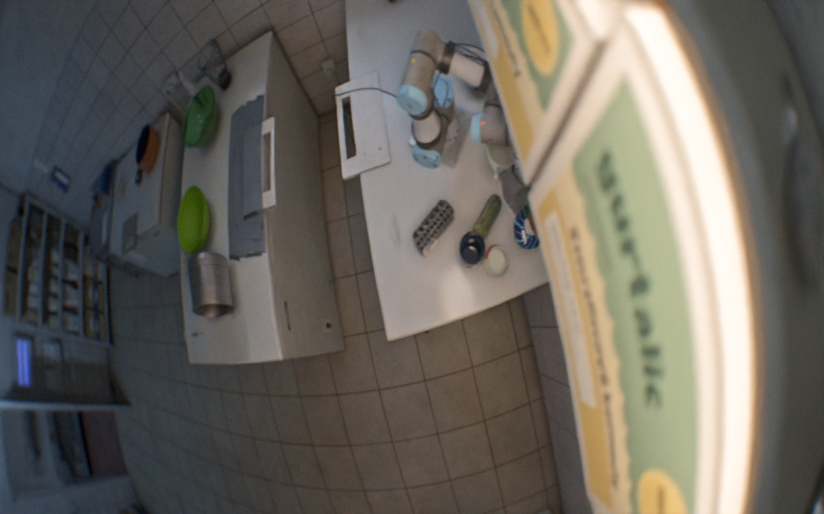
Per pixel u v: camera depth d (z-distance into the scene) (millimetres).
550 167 401
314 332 1329
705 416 118
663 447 168
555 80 333
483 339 1760
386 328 979
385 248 1052
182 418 1415
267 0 1229
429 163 962
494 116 763
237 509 1235
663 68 168
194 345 906
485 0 515
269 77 1319
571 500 1193
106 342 1308
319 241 1727
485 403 1647
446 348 1749
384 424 1608
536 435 1568
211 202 1098
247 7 1190
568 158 342
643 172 204
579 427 396
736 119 97
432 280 1022
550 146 406
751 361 103
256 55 1313
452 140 1124
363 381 1685
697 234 145
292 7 1346
